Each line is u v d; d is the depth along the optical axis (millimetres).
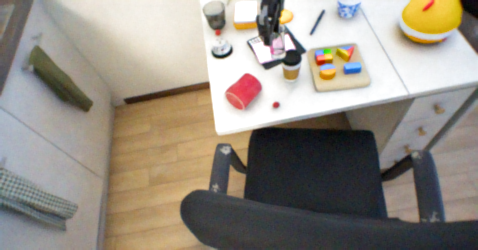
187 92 2036
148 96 2015
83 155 1472
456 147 1582
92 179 1510
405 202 1479
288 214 415
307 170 1113
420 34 967
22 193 972
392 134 1171
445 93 964
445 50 1002
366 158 1102
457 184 1487
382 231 387
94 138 1607
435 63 981
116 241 1587
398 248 372
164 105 2011
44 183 1169
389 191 1517
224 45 1107
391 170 1031
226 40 1122
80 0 1394
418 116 1069
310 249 386
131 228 1611
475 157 1542
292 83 1024
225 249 462
